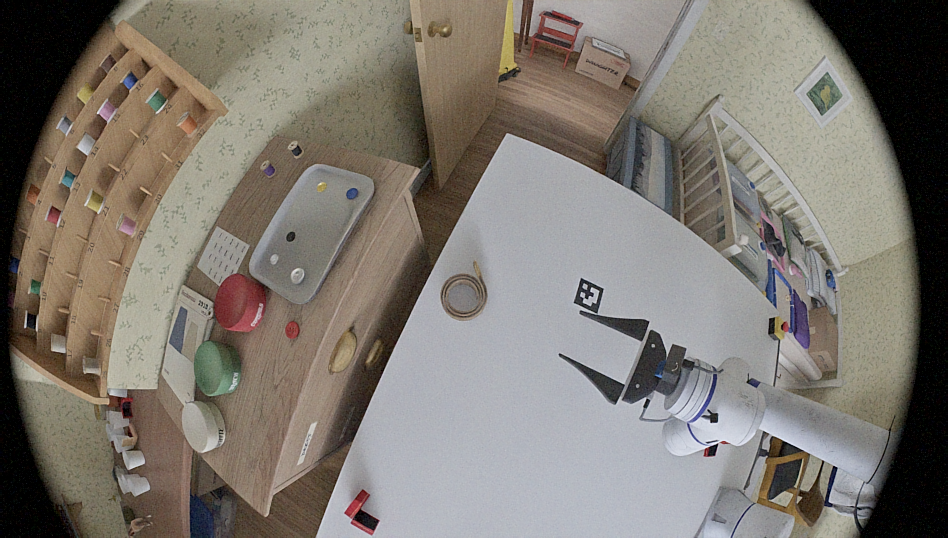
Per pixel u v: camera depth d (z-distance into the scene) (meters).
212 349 0.306
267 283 0.369
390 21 0.527
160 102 0.120
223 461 0.310
